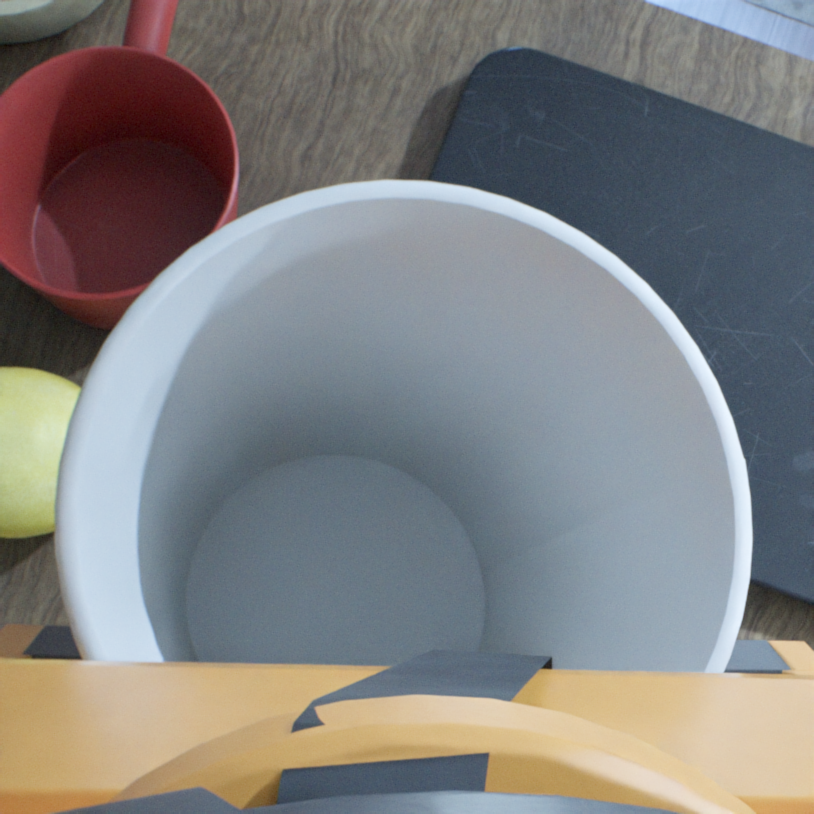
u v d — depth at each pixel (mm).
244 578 277
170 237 586
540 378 223
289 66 600
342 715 94
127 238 584
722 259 595
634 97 597
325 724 93
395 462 282
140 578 219
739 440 589
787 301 596
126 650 189
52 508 532
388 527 284
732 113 620
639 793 94
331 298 209
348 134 600
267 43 600
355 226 187
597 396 215
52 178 581
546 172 590
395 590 284
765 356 593
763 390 592
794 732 140
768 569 586
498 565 278
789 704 148
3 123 534
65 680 140
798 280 598
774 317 595
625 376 205
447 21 610
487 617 286
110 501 192
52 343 579
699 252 594
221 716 134
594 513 233
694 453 199
